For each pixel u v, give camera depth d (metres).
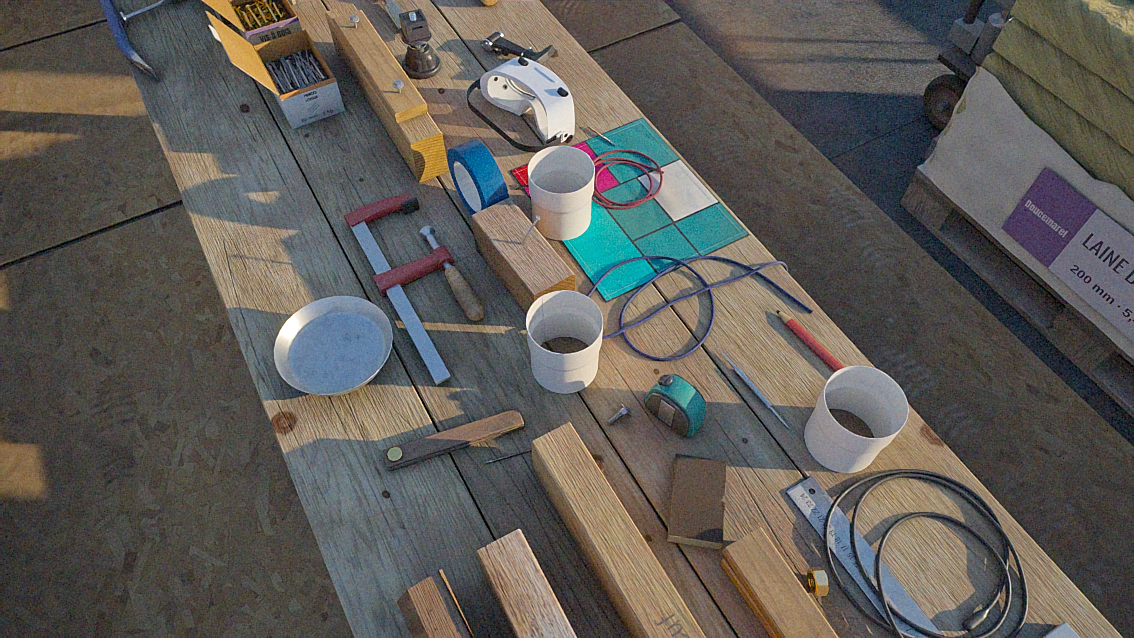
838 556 0.876
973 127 1.983
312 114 1.268
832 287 2.135
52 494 1.800
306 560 1.715
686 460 0.922
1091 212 1.788
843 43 2.744
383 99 1.176
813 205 2.303
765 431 0.967
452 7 1.453
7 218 2.269
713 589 0.860
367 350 1.016
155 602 1.665
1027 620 0.842
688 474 0.912
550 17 1.436
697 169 2.384
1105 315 1.865
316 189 1.194
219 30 1.189
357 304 1.036
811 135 2.484
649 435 0.964
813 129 2.499
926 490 0.924
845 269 2.170
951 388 1.959
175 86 1.327
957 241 2.210
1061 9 1.686
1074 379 1.985
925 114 2.535
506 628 0.836
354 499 0.917
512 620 0.764
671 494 0.908
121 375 1.976
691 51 2.703
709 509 0.889
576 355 0.918
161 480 1.819
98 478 1.822
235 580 1.691
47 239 2.225
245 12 1.390
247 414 1.915
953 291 2.128
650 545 0.887
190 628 1.635
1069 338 1.990
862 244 2.219
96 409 1.922
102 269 2.165
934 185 2.172
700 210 1.170
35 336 2.041
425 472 0.936
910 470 0.933
